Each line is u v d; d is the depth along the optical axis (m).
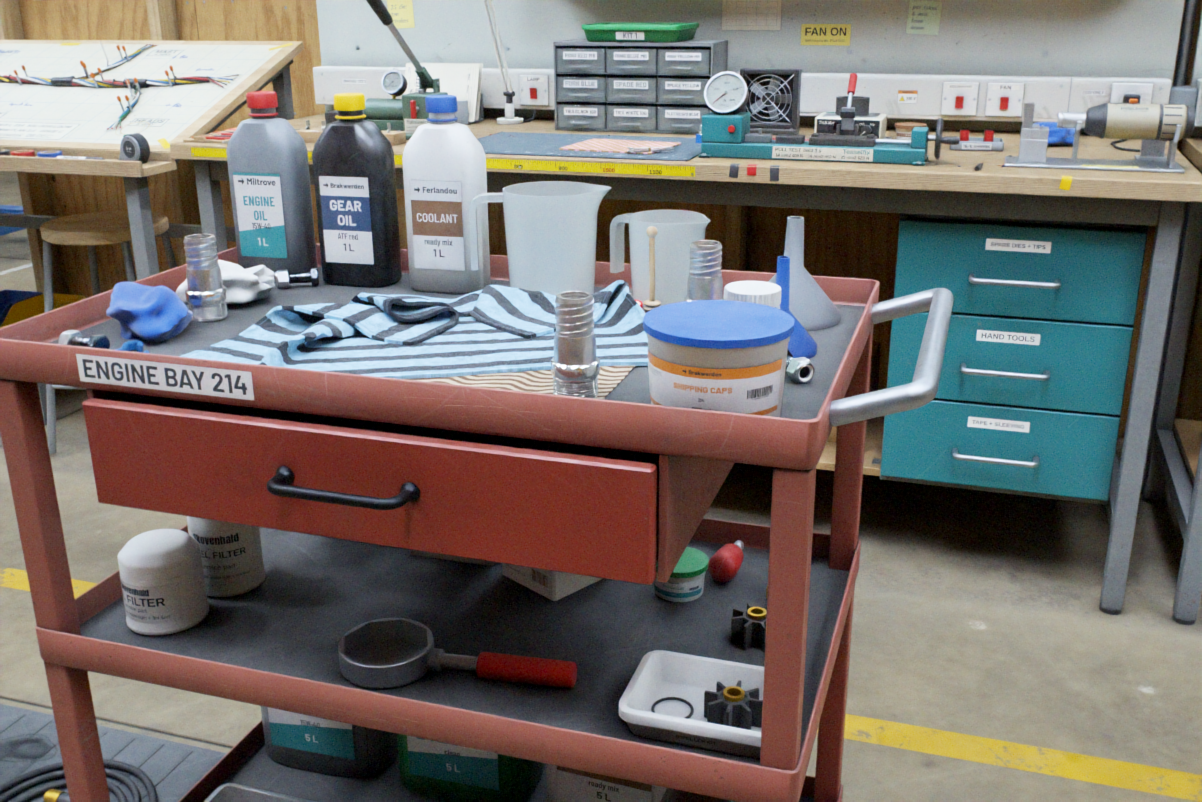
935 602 2.502
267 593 1.440
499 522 1.050
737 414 0.962
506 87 3.059
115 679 2.249
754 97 2.826
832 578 1.463
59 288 4.245
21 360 1.186
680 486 1.055
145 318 1.275
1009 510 2.932
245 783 1.678
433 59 3.228
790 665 1.024
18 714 1.970
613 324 1.302
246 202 1.515
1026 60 2.766
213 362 1.111
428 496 1.066
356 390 1.071
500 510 1.046
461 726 1.157
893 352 2.448
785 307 1.208
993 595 2.528
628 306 1.294
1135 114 2.220
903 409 0.991
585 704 1.212
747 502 2.991
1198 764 1.977
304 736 1.681
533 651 1.309
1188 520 2.368
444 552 1.080
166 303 1.298
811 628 1.351
